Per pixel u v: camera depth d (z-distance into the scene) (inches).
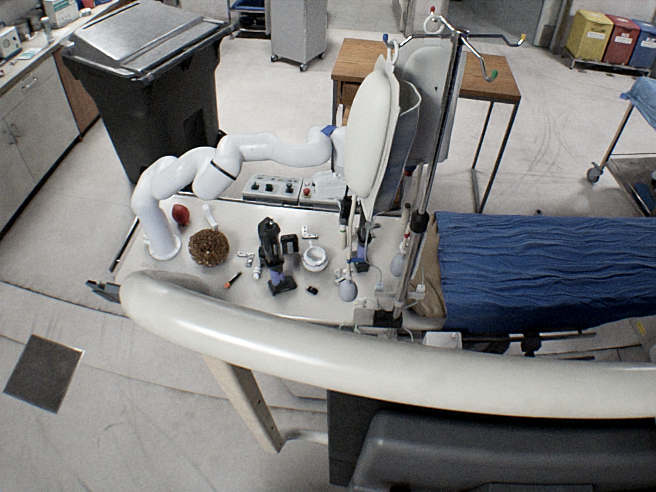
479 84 88.79
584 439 9.86
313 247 56.62
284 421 62.92
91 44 80.55
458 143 134.68
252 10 179.10
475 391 6.67
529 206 112.63
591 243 58.67
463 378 6.80
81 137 119.31
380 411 10.97
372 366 6.95
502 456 9.70
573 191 118.56
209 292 12.86
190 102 97.05
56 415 54.87
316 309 51.31
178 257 55.50
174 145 95.86
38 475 44.97
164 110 88.78
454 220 61.72
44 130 99.84
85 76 86.17
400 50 28.12
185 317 7.36
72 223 93.12
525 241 58.81
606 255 56.68
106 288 40.42
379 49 99.12
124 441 54.54
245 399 17.94
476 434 10.25
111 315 74.92
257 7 181.41
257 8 180.23
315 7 157.03
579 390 6.50
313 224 63.39
